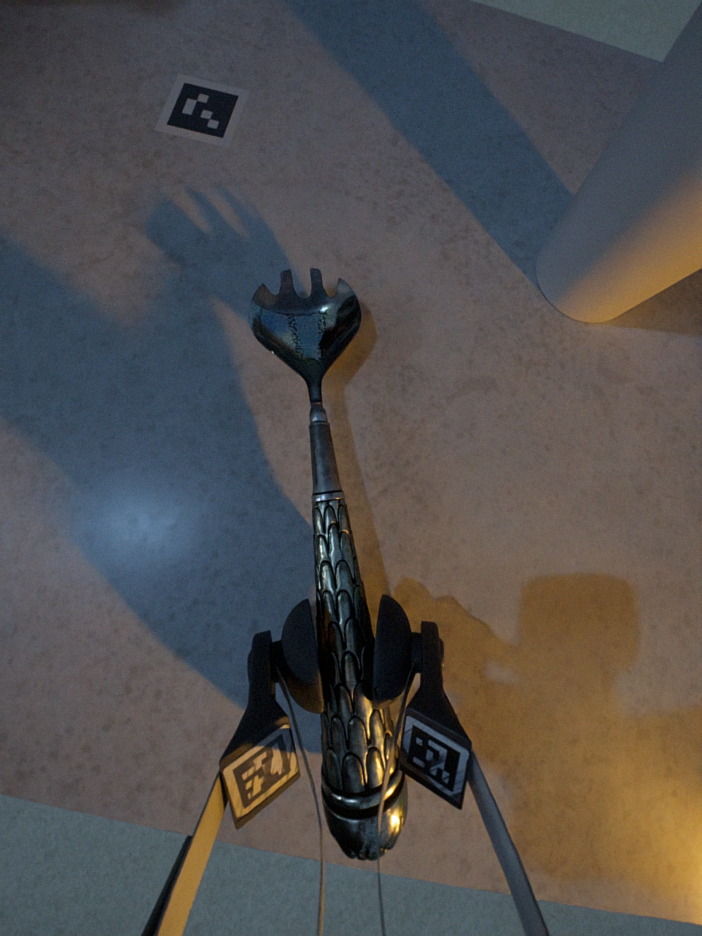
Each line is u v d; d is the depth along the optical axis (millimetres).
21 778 124
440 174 185
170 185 170
